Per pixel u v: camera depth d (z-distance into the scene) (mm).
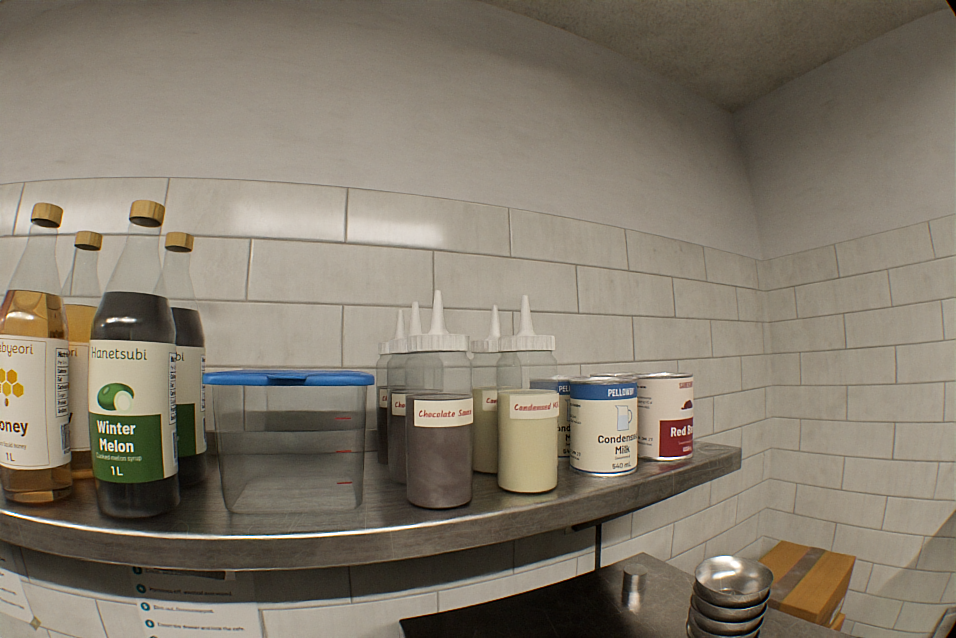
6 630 278
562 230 764
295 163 597
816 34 645
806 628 277
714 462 449
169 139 525
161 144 519
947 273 489
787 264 963
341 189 620
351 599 549
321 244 600
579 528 675
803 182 889
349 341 600
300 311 579
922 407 547
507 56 774
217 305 536
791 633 281
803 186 891
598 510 375
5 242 404
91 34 466
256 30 588
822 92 771
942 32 273
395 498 373
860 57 615
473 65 739
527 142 760
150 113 514
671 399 466
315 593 532
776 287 1001
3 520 179
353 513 329
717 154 1023
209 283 534
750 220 1047
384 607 565
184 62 538
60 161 450
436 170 682
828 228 827
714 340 906
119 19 488
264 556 265
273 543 269
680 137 958
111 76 486
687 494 825
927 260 545
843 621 541
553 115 795
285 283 575
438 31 721
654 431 472
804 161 876
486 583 631
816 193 852
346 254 612
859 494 681
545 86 800
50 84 436
